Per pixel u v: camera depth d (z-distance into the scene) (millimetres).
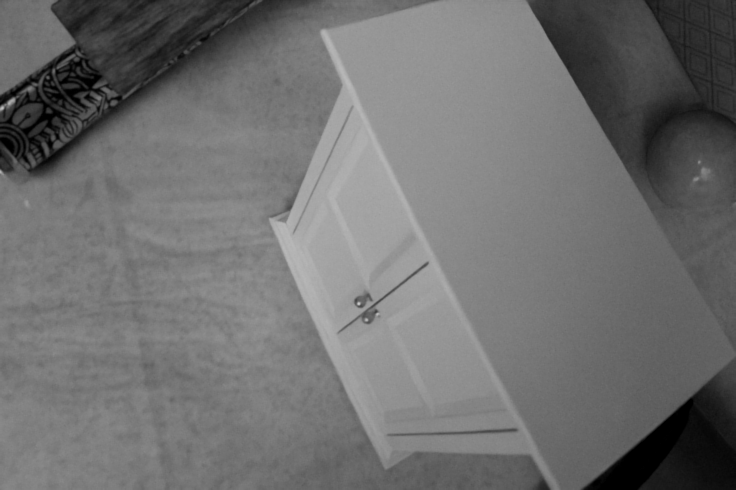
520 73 177
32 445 201
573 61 421
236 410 239
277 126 314
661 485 241
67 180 256
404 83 160
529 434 126
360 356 241
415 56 165
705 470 252
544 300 144
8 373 209
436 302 165
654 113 427
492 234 148
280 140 311
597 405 136
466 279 140
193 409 232
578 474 125
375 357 225
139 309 243
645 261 161
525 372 133
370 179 180
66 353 222
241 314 261
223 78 315
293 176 305
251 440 235
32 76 241
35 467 198
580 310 147
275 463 234
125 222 259
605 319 148
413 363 193
